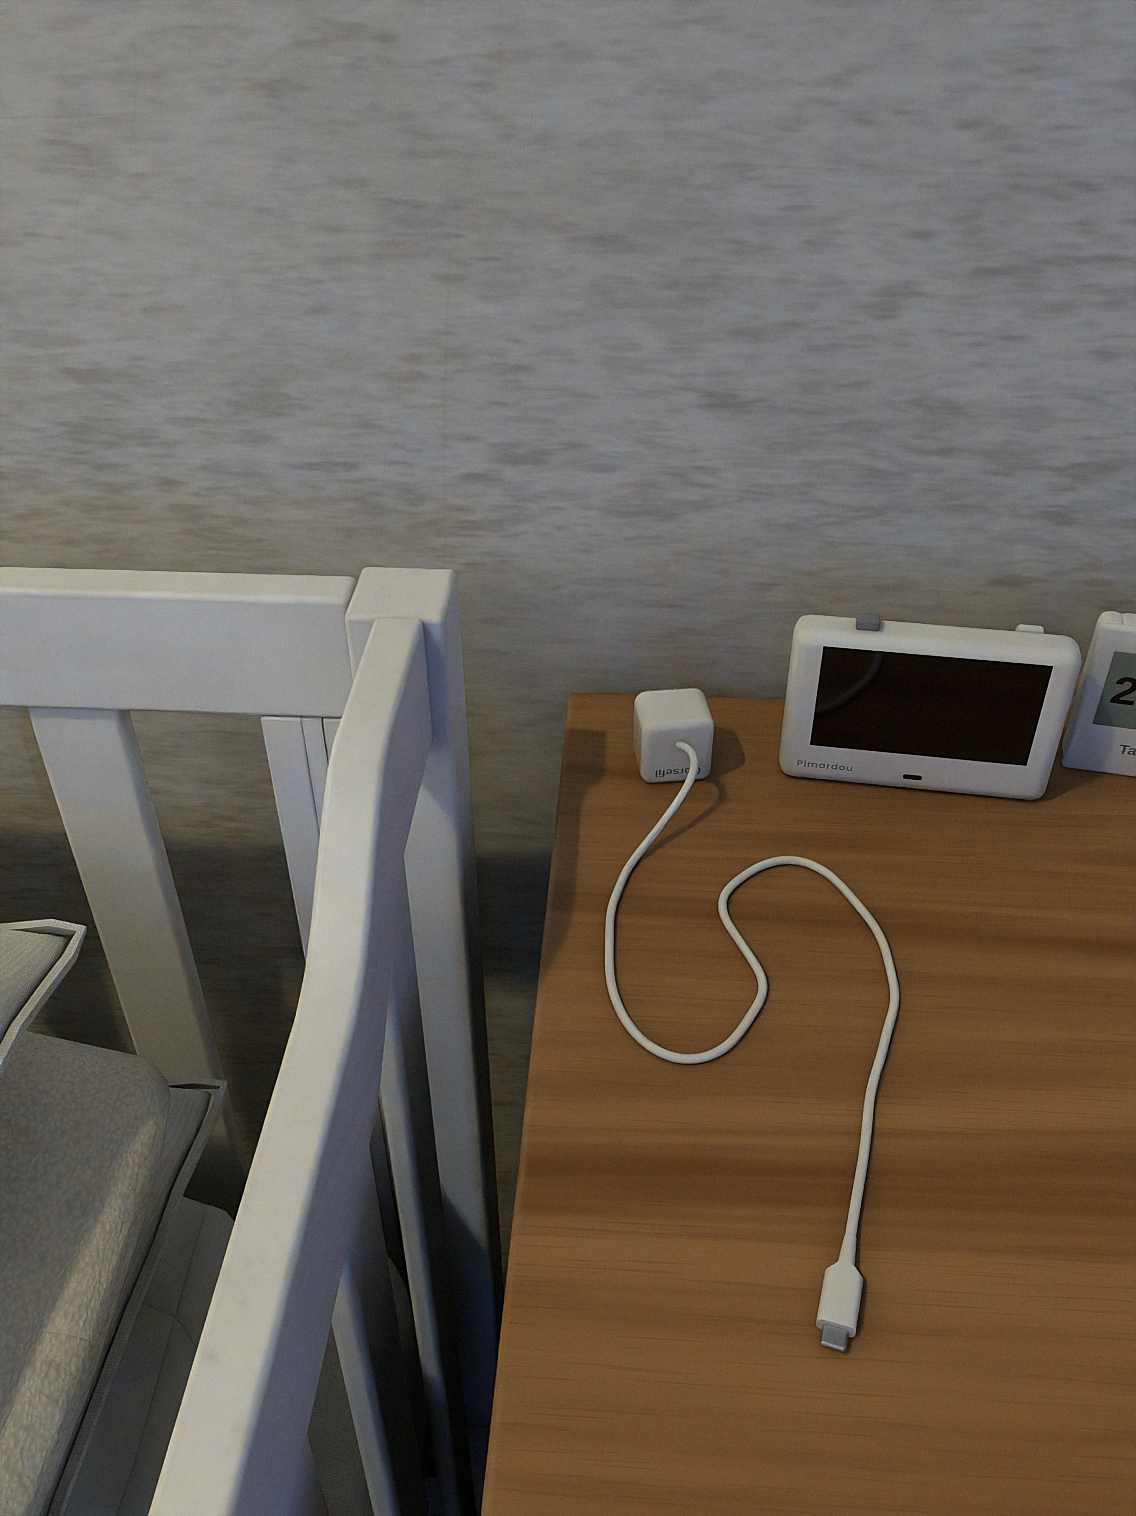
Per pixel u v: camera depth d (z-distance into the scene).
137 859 0.617
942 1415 0.381
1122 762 0.609
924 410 0.585
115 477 0.633
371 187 0.542
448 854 0.580
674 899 0.551
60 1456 0.434
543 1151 0.453
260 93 0.523
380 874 0.435
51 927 0.512
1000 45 0.495
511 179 0.537
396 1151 0.553
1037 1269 0.417
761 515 0.622
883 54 0.500
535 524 0.633
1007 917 0.541
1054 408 0.581
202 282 0.571
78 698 0.555
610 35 0.502
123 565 0.663
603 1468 0.370
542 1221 0.431
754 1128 0.460
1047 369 0.570
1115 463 0.594
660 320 0.568
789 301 0.560
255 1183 0.358
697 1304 0.408
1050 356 0.567
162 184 0.547
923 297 0.555
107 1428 0.558
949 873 0.562
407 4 0.500
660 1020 0.499
